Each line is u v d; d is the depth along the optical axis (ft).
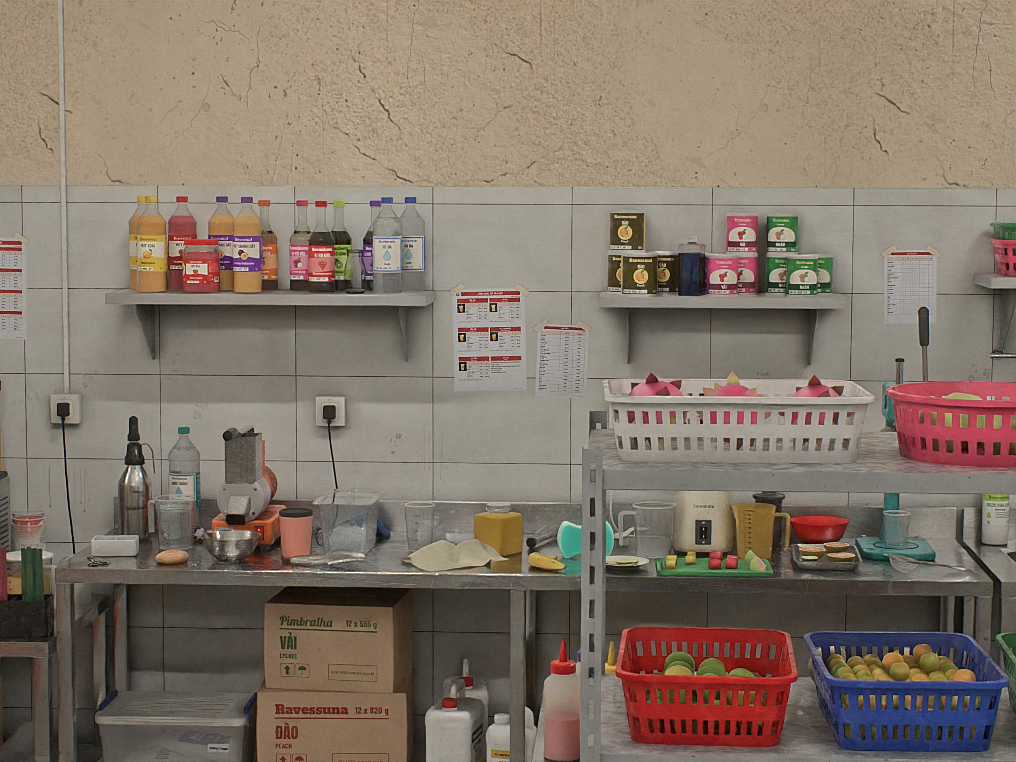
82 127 19.592
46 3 19.501
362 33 19.352
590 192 19.353
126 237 19.654
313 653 18.555
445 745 18.106
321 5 19.349
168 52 19.476
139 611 19.994
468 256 19.478
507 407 19.593
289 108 19.459
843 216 19.235
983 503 19.077
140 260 18.941
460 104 19.360
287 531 18.142
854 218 19.231
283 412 19.725
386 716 18.552
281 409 19.723
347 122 19.439
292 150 19.495
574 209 19.377
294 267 19.229
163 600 19.970
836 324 19.334
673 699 10.204
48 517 19.956
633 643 11.013
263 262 19.238
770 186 19.262
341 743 18.576
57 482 19.918
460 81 19.340
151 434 19.821
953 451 9.963
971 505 19.420
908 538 18.976
